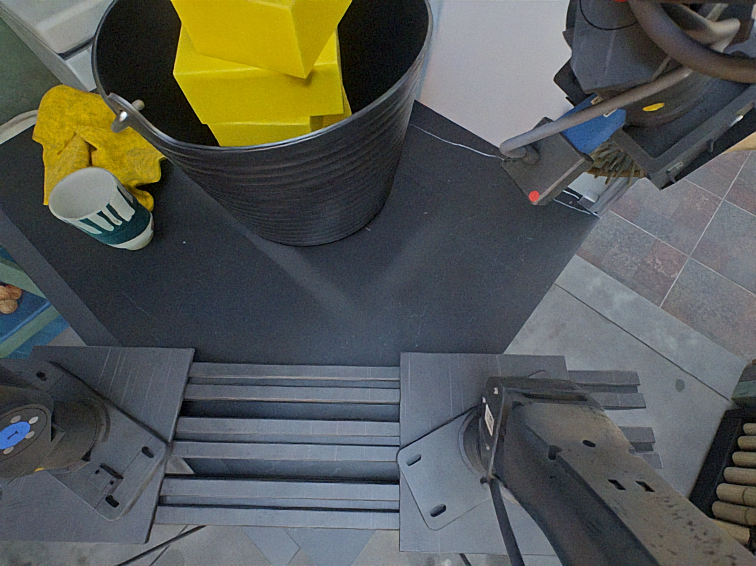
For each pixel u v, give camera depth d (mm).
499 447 235
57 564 1059
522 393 234
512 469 202
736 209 1555
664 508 133
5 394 244
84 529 323
